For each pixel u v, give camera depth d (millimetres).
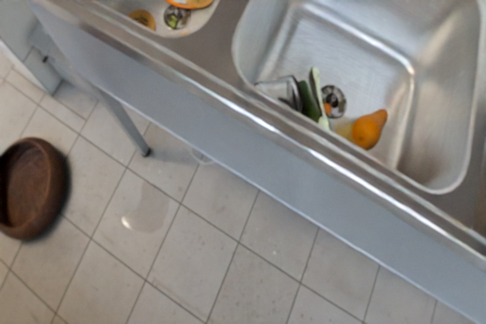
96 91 861
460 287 517
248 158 592
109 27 465
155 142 1360
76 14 473
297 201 639
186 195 1294
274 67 741
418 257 517
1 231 1161
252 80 700
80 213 1267
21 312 1147
